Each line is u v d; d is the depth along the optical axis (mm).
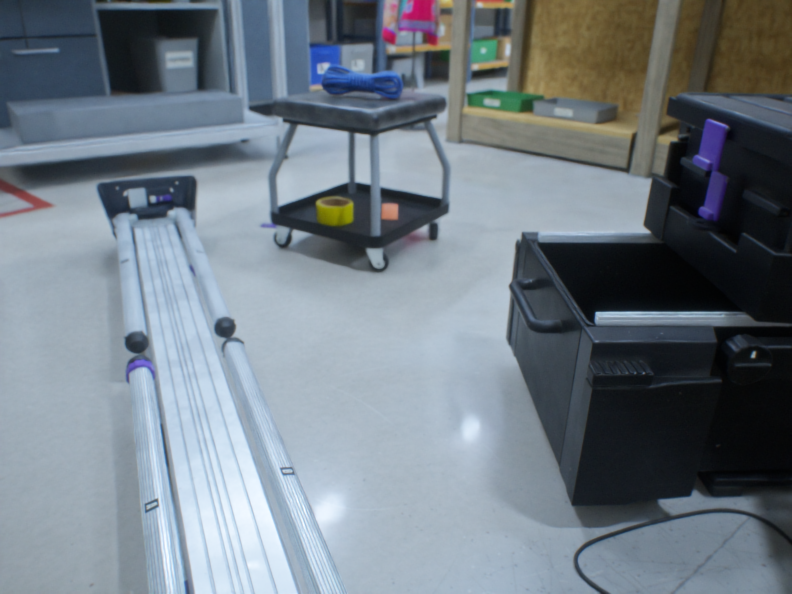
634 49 2882
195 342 1111
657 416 752
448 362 1204
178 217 1655
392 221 1715
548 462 948
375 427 1018
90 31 2689
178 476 802
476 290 1502
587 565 776
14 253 1663
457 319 1365
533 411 1065
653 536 820
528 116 2788
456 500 873
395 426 1022
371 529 823
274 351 1229
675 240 950
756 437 849
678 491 811
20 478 896
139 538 802
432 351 1240
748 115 770
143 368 976
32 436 981
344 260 1658
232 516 747
